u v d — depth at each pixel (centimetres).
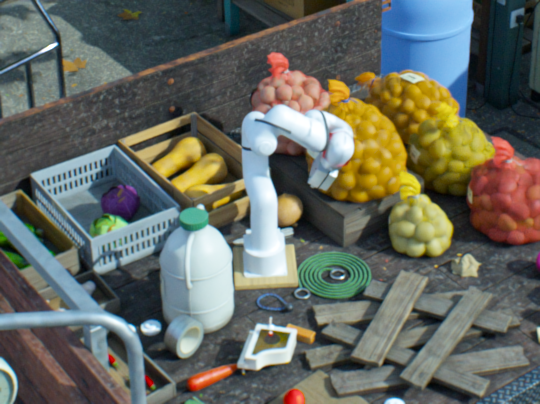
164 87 450.0
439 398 353.3
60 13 745.5
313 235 419.2
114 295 384.5
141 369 261.6
